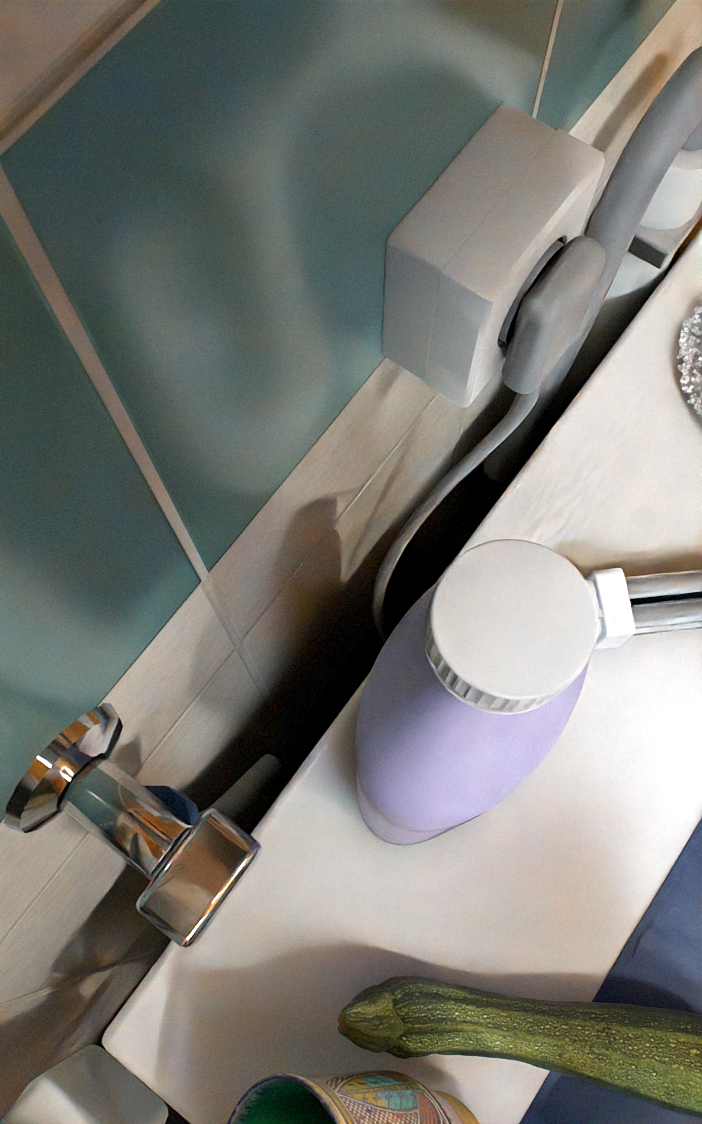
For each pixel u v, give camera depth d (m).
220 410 0.254
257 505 0.326
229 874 0.297
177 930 0.292
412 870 0.438
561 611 0.216
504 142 0.293
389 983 0.401
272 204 0.213
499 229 0.283
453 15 0.234
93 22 0.140
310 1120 0.382
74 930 0.484
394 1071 0.371
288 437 0.312
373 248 0.279
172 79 0.160
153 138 0.165
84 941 0.521
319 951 0.428
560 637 0.214
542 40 0.296
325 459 0.366
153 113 0.161
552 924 0.431
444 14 0.230
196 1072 0.413
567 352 0.519
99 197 0.162
